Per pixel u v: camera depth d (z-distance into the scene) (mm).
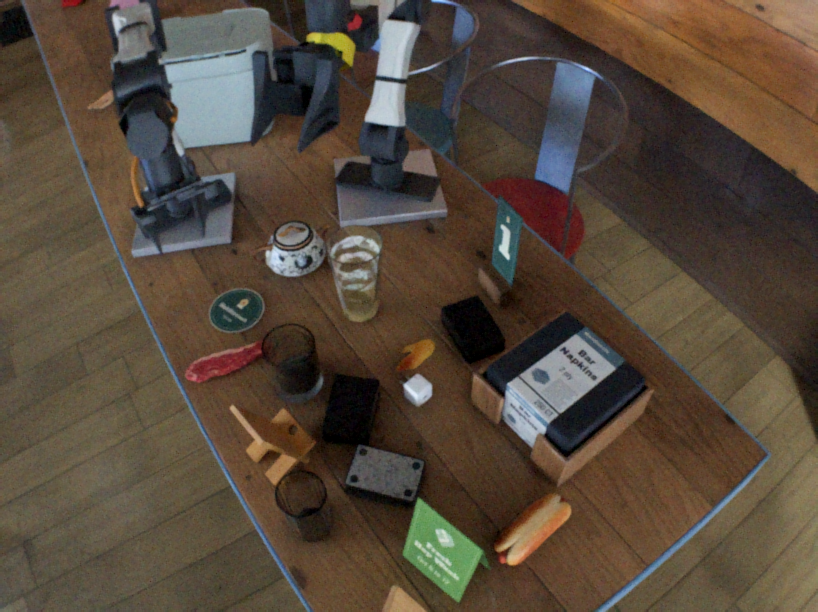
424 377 1037
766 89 1891
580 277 1174
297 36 4002
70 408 2202
